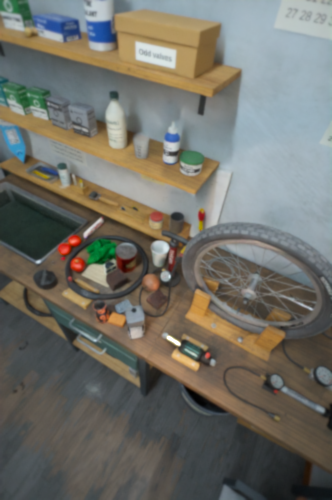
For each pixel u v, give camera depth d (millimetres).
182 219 1231
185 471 1419
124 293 1086
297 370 951
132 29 673
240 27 721
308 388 913
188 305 1093
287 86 756
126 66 722
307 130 804
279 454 1495
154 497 1344
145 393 1560
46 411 1554
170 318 1050
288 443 806
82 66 1039
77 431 1501
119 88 1023
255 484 1403
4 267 1153
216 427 1559
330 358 988
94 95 1101
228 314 997
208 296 937
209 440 1516
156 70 714
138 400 1624
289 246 641
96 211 1429
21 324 1886
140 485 1370
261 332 949
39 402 1581
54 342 1819
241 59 768
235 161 986
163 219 1300
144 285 1086
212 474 1418
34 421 1518
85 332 1238
